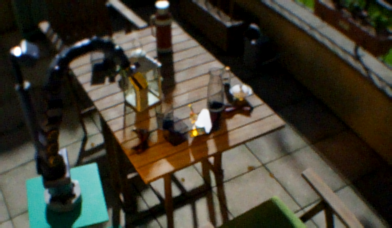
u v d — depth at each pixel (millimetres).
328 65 2966
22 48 1407
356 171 2811
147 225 2568
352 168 2826
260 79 3393
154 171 1845
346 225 1752
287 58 3357
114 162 2542
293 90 3314
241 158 2876
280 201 2063
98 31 2974
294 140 2978
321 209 1871
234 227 1977
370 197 2679
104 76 2261
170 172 1851
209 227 1712
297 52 3210
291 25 3117
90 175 2011
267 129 1994
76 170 2031
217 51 3636
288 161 2861
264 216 2012
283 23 3189
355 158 2881
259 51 3332
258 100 2119
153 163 1872
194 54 2364
